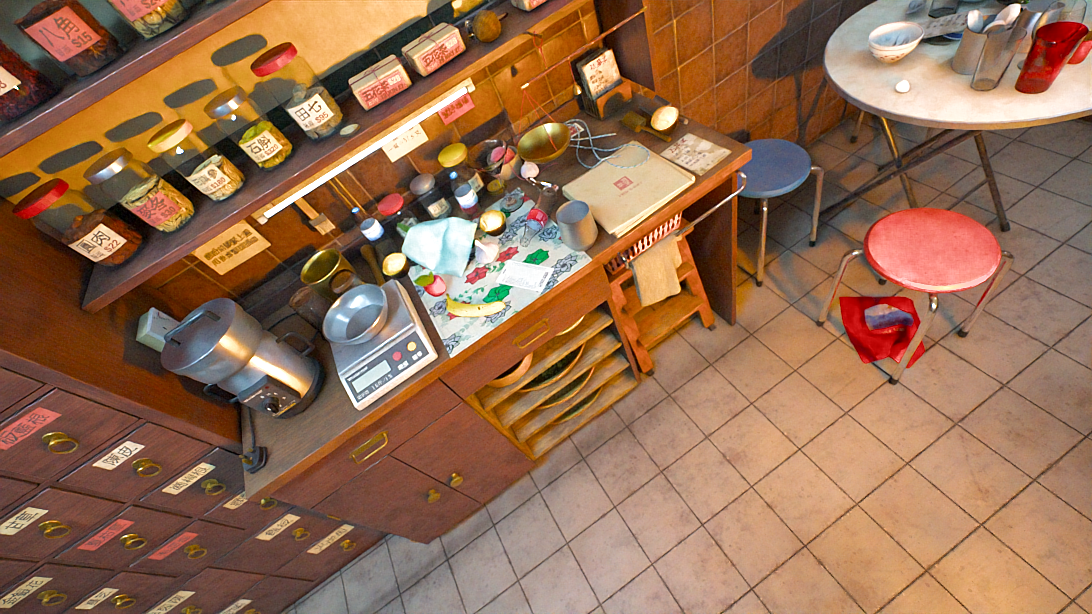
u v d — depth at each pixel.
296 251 1.270
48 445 0.848
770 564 1.310
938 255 1.221
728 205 1.292
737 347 1.720
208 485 1.088
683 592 1.336
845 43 1.407
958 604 1.144
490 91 1.267
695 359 1.745
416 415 1.119
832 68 1.359
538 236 1.157
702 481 1.492
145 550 1.130
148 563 1.157
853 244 1.815
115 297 0.918
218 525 1.199
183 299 1.199
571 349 1.335
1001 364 1.415
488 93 1.268
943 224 1.266
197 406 1.023
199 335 0.893
